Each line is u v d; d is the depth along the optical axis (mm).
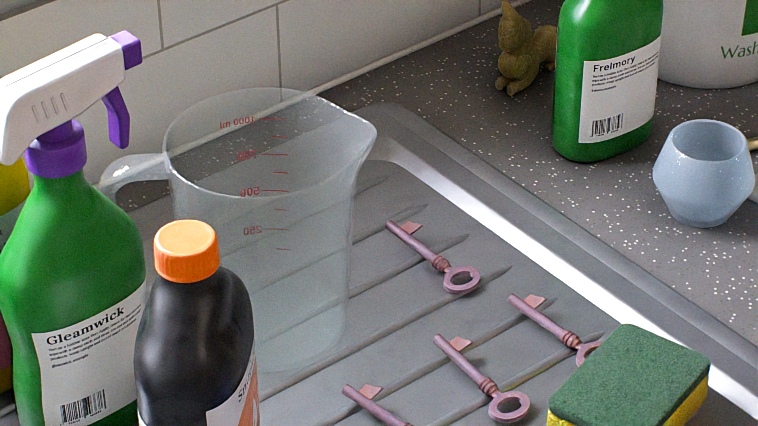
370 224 1331
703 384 1163
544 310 1255
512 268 1291
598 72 1330
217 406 986
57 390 1111
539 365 1207
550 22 1539
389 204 1350
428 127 1413
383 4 1463
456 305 1260
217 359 978
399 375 1205
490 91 1459
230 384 988
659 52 1363
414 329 1240
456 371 1207
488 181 1360
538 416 1173
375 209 1345
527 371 1203
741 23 1421
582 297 1265
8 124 1006
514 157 1388
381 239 1318
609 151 1377
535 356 1218
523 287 1274
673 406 1131
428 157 1385
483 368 1209
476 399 1182
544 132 1414
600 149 1373
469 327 1242
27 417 1129
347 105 1445
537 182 1363
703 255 1294
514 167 1378
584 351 1210
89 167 1350
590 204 1342
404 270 1289
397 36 1490
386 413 1158
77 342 1098
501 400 1174
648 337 1180
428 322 1246
